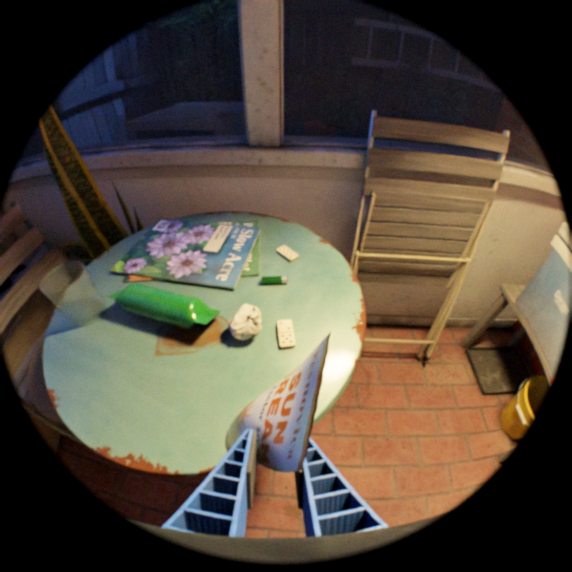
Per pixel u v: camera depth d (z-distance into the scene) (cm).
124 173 79.4
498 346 114.6
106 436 28.3
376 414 95.0
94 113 163.2
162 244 55.8
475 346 115.6
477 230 73.3
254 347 38.2
